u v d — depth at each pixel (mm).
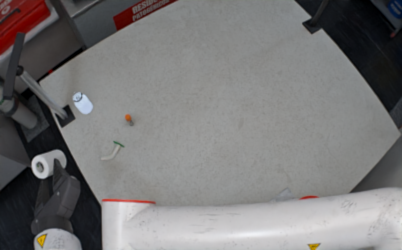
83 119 926
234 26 1055
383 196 295
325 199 328
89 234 1586
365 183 1119
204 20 1056
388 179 924
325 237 298
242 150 923
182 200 871
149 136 921
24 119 1566
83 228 1594
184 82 979
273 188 893
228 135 935
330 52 1050
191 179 890
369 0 2262
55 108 834
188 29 1041
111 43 1012
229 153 918
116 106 944
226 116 952
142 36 1025
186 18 1056
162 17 1053
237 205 362
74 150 895
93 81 966
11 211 1576
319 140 945
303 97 986
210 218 347
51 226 382
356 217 292
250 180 897
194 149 917
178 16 1057
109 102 947
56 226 386
